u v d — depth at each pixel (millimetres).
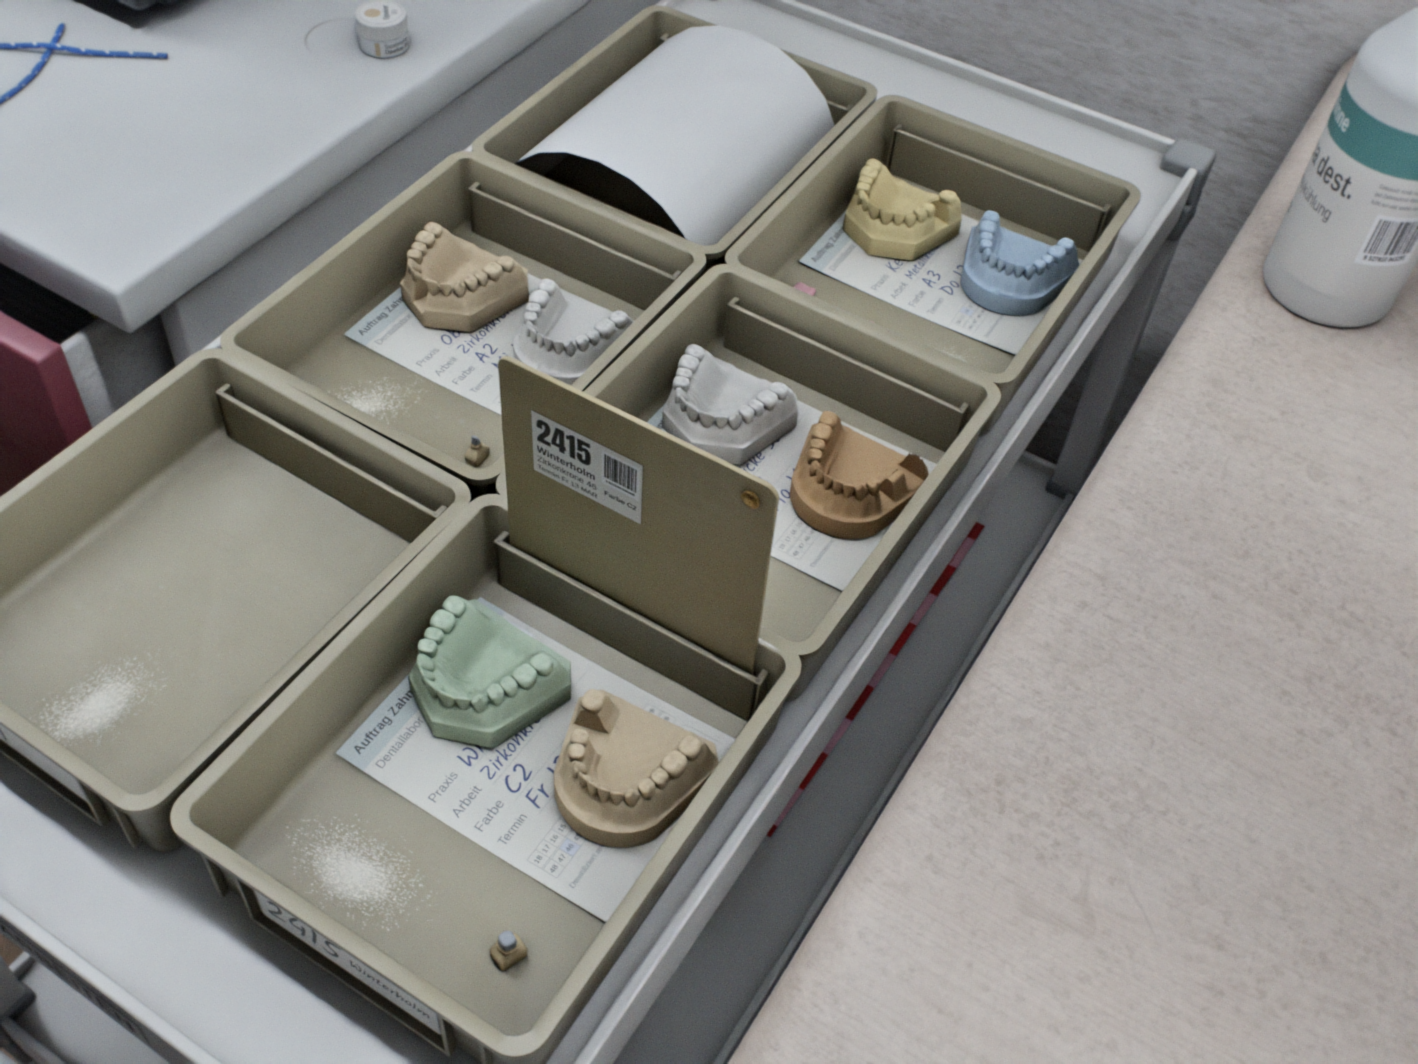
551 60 1028
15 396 809
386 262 819
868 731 1035
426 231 817
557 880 593
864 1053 506
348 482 705
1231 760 594
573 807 600
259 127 851
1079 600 646
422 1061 547
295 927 555
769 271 846
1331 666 629
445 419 765
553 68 1034
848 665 667
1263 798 583
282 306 756
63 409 795
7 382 803
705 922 616
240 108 863
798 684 648
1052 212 883
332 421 696
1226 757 595
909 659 1079
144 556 694
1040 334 764
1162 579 656
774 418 750
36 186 804
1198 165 943
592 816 595
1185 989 528
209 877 591
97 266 762
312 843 599
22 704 637
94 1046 861
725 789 606
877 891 548
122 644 660
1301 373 754
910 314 840
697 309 778
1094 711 607
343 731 634
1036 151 875
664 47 921
